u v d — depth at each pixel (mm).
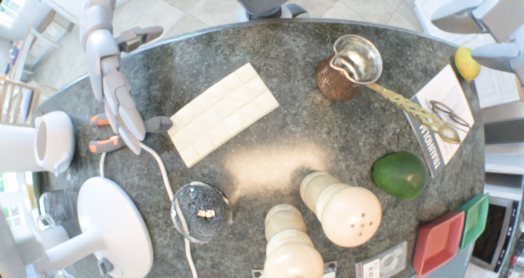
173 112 243
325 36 258
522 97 373
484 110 977
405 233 250
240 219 241
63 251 99
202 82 247
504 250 359
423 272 216
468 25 52
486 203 230
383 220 249
